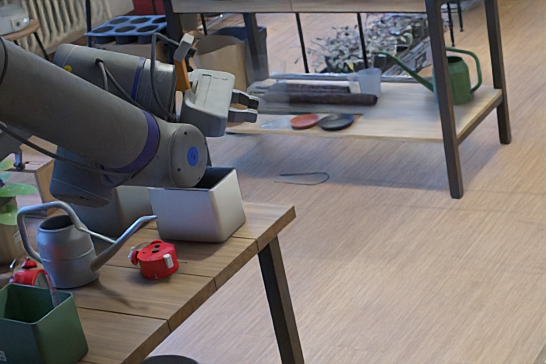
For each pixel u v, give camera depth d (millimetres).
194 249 2504
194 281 2373
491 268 3876
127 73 1829
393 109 4590
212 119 1817
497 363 3375
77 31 6549
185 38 1843
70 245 2362
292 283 3926
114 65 1828
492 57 4613
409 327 3600
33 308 2182
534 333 3497
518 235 4063
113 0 7002
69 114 1518
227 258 2450
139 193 2605
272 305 2728
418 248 4055
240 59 4503
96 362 2130
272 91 4841
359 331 3609
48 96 1472
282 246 4177
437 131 4339
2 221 2435
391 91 4775
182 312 2290
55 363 2079
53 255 2367
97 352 2162
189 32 6777
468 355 3428
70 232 2362
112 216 2572
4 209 2490
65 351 2101
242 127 4599
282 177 4725
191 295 2322
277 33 6540
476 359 3405
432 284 3822
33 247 2601
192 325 3745
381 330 3601
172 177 1748
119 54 1851
